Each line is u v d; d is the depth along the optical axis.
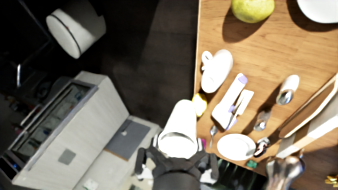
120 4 0.752
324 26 0.179
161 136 0.211
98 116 1.573
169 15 0.701
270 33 0.221
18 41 1.652
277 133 0.404
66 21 0.722
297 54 0.227
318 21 0.171
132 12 0.768
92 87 1.357
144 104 1.631
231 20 0.232
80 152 1.590
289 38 0.214
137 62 1.111
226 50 0.280
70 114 1.283
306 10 0.169
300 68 0.243
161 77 1.137
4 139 2.475
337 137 0.314
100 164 1.865
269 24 0.211
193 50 0.817
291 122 0.327
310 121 0.266
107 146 1.952
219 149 0.626
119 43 1.018
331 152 0.358
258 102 0.351
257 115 0.387
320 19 0.169
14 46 1.834
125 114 1.945
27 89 1.894
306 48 0.213
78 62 1.492
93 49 1.201
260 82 0.305
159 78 1.158
